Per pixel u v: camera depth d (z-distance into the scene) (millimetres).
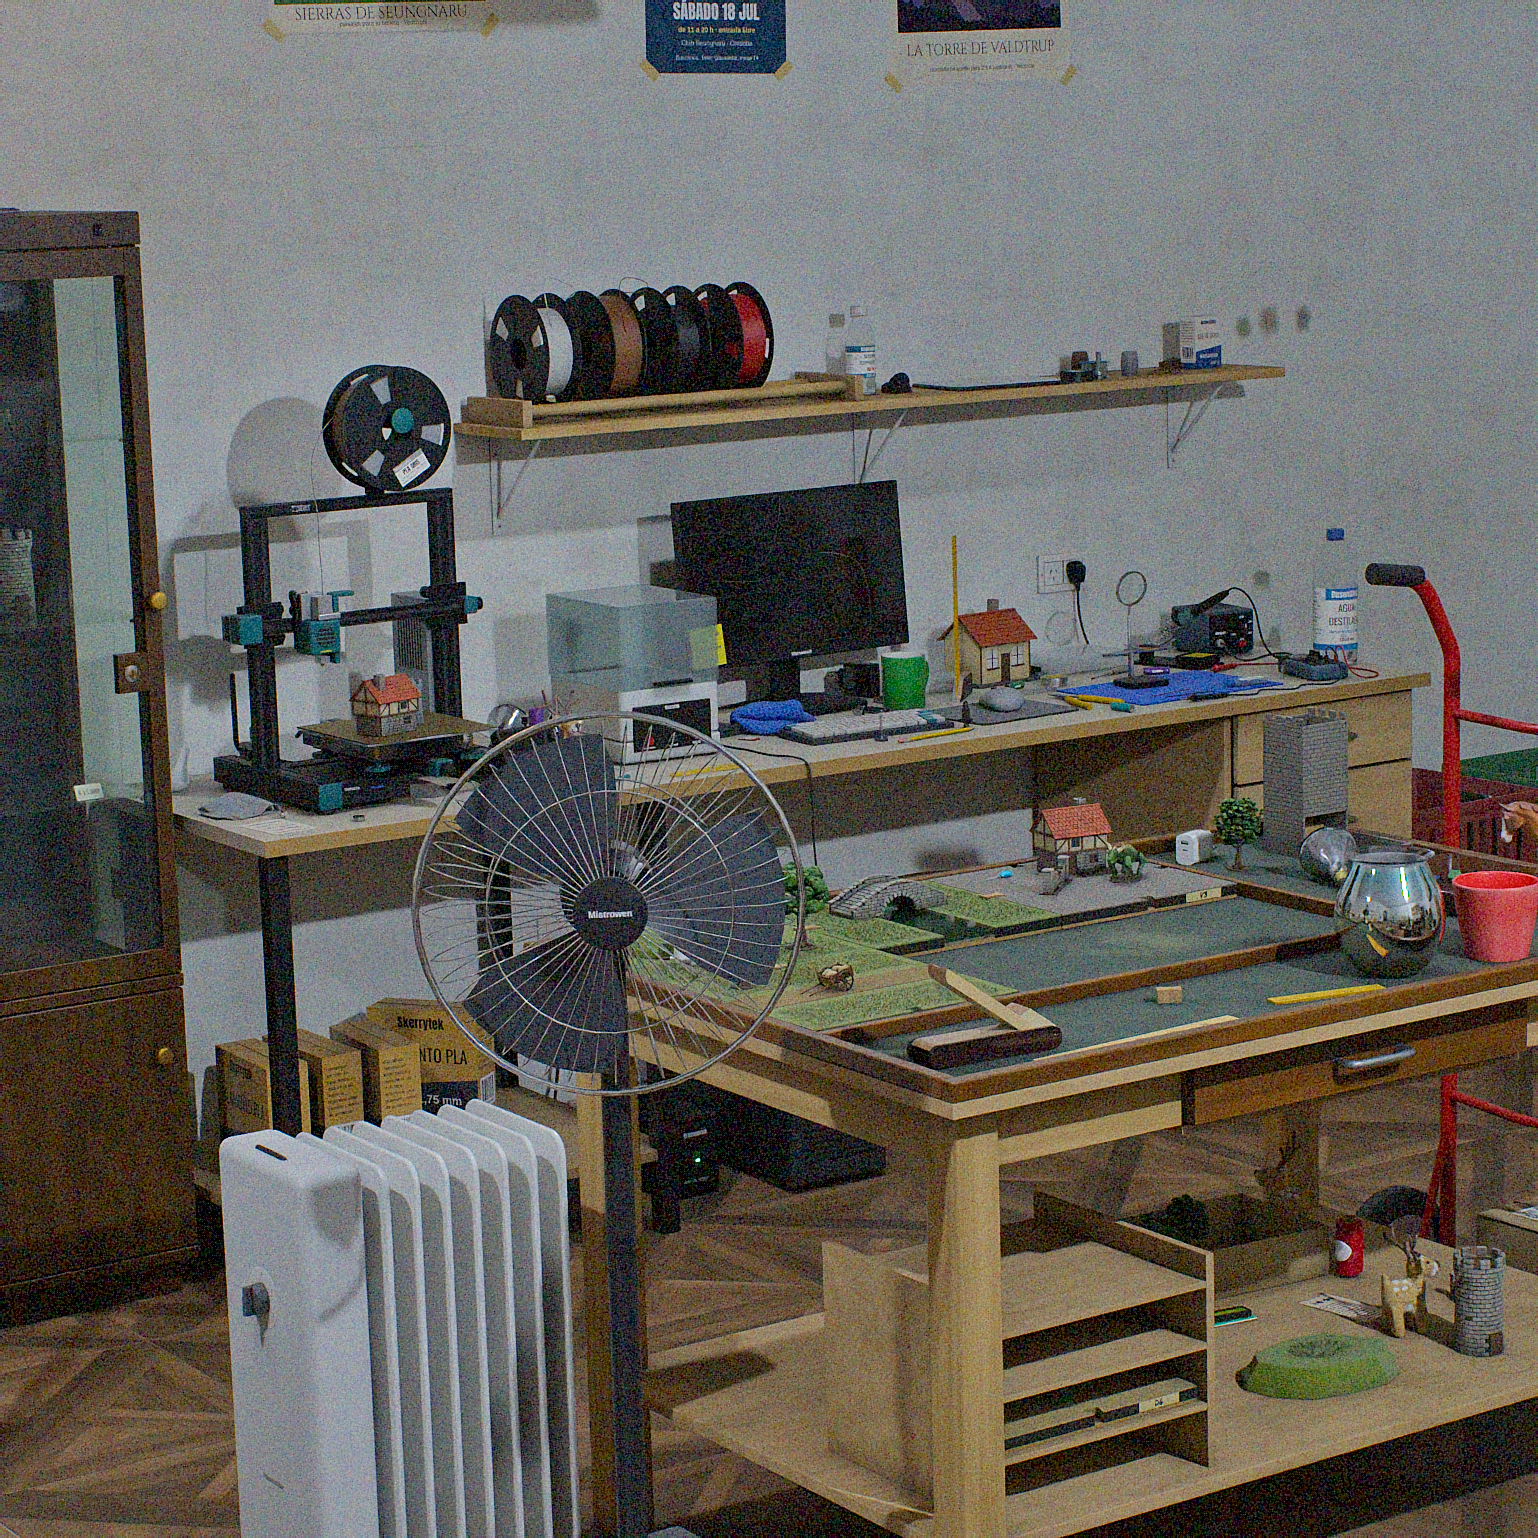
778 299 6742
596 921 3915
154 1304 5861
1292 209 7396
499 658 6511
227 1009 6300
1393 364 7598
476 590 6468
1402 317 7596
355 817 5740
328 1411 4362
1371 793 6894
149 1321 5777
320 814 5804
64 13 5918
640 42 6514
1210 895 4978
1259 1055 4325
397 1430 4414
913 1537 4254
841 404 6562
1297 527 7508
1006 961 4672
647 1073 6122
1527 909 4569
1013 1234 4579
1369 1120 6700
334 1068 5982
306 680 6306
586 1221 4795
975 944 4767
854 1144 6396
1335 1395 4642
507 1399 4512
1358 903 4487
